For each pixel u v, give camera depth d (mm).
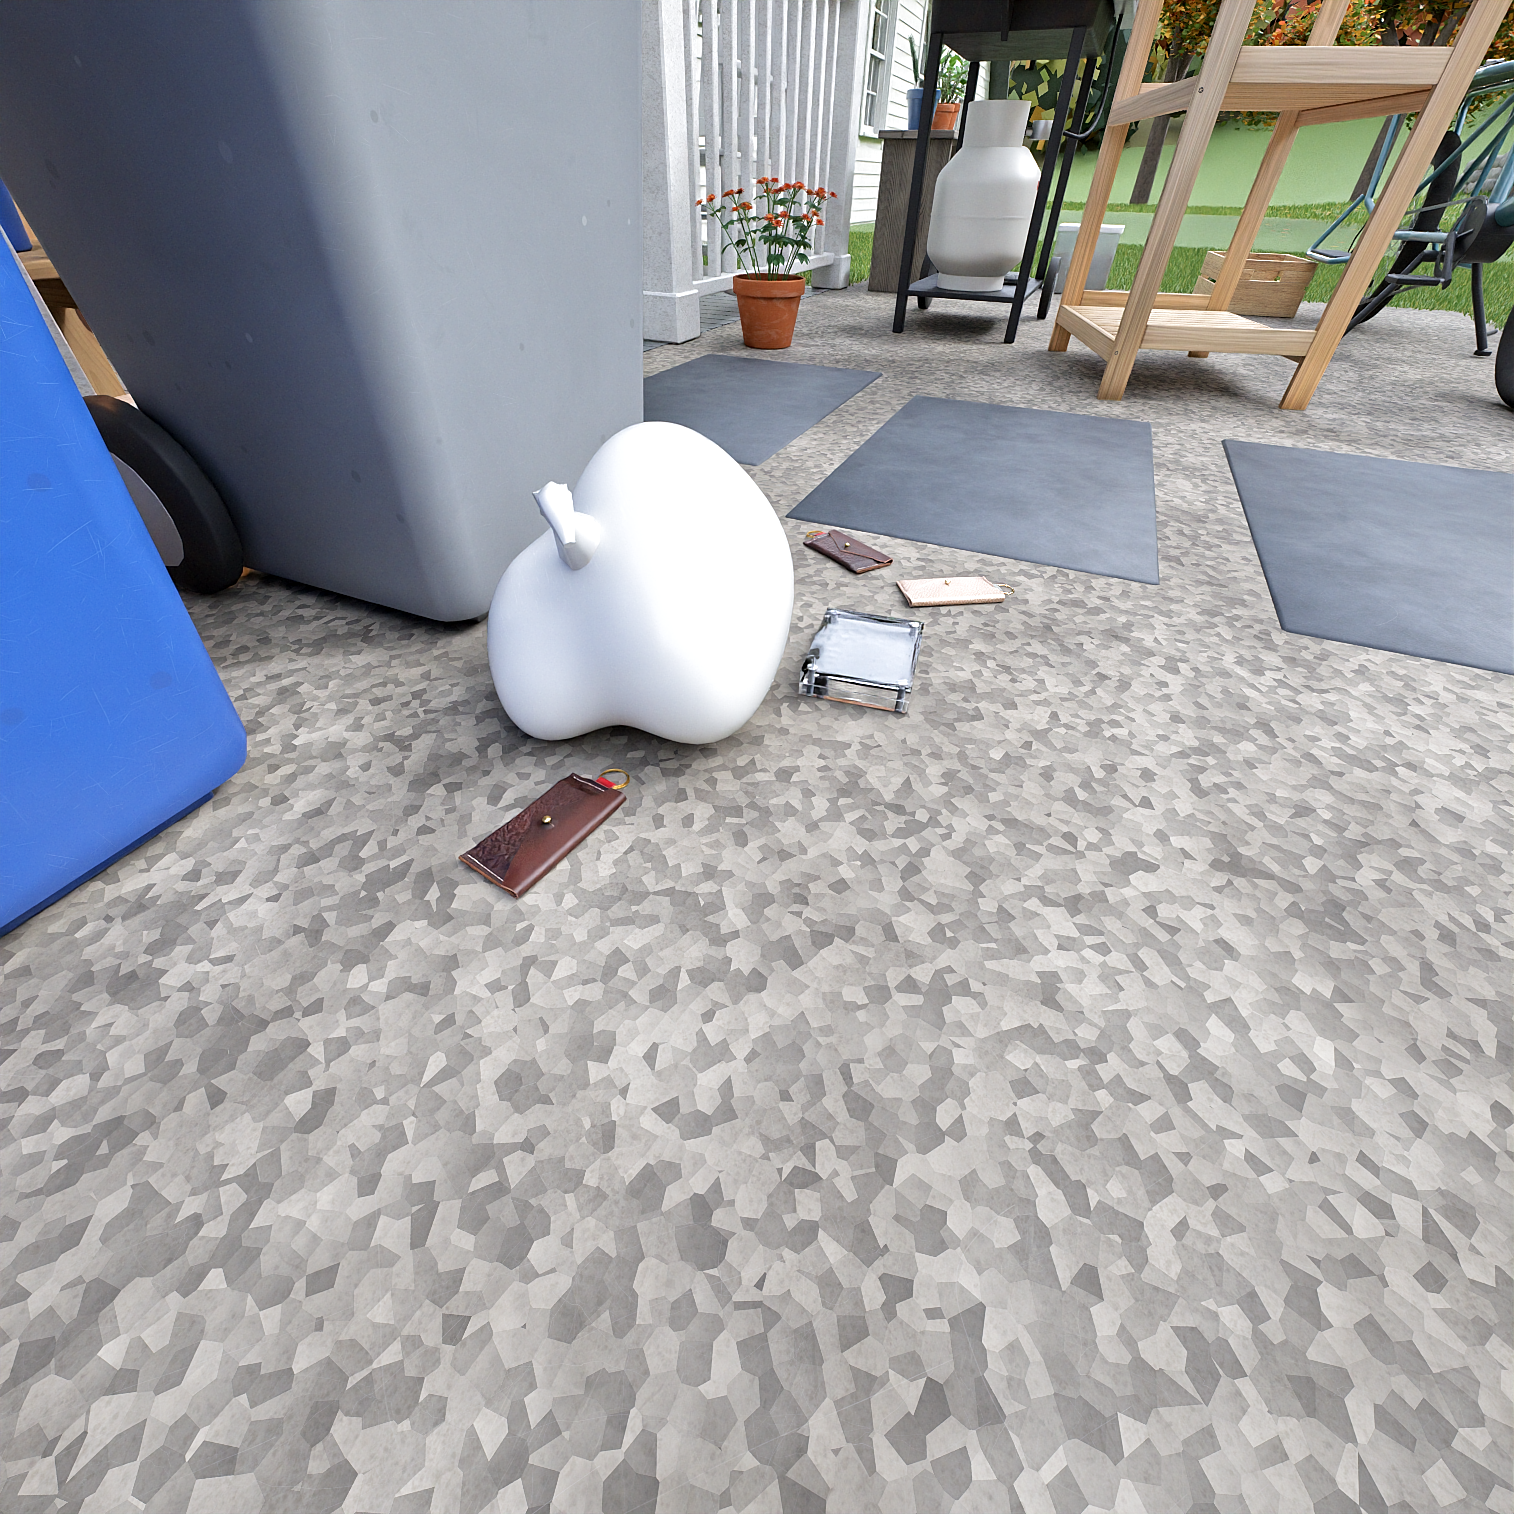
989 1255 304
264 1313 285
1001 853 487
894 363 1793
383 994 396
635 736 582
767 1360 276
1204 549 904
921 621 743
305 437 586
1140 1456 257
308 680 637
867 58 6438
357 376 519
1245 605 784
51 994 392
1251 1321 288
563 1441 257
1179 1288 296
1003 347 1996
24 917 424
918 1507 246
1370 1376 276
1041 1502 248
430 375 537
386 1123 342
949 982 408
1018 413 1407
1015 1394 270
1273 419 1423
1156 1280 298
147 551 406
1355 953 428
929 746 578
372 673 647
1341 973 417
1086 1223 314
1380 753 582
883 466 1130
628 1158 332
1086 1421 264
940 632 725
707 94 1846
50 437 345
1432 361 1947
